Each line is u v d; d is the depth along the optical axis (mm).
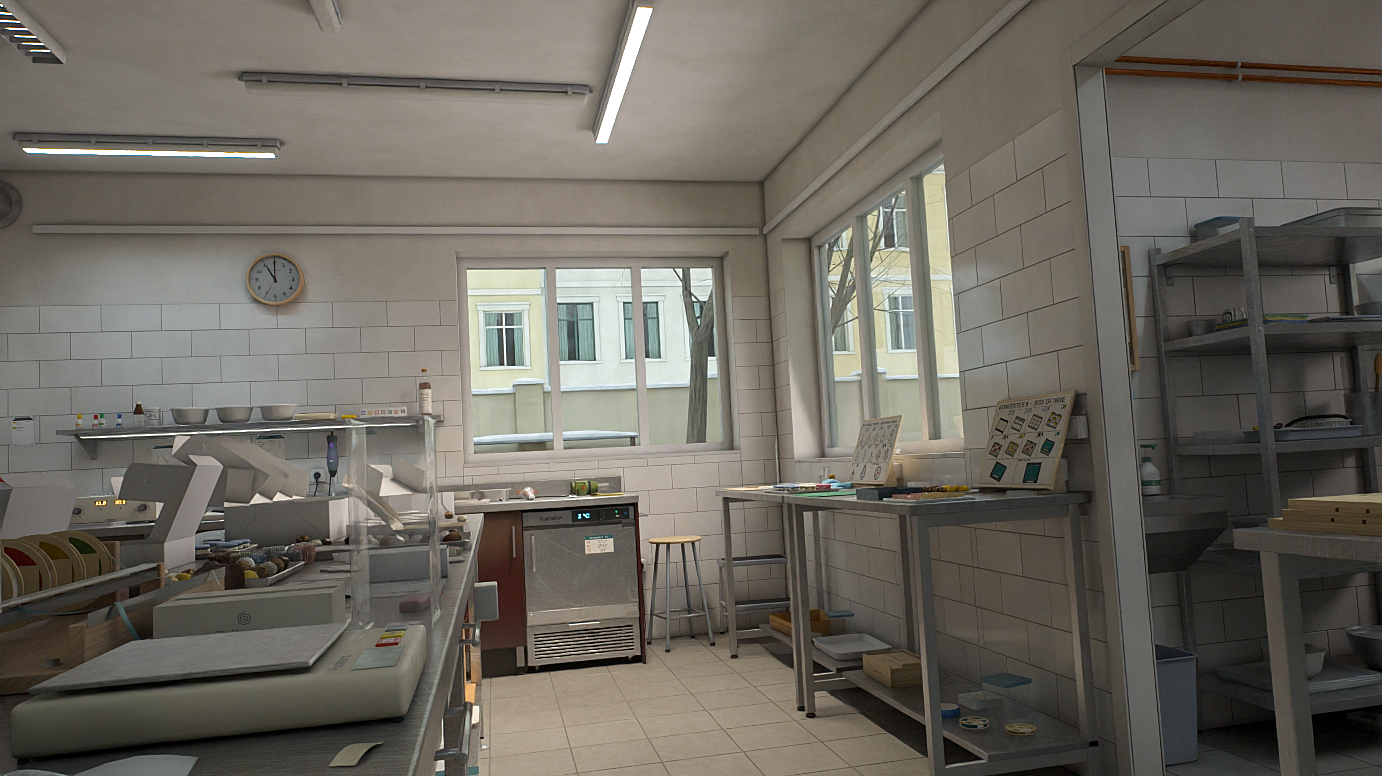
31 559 913
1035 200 3010
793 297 5611
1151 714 2675
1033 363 3057
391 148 4973
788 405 5596
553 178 5636
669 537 5440
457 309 5505
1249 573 2988
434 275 5446
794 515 3765
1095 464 2751
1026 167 3053
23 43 3564
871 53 4117
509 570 4757
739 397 5798
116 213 5093
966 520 2717
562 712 3990
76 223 5045
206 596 915
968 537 3523
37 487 1192
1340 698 2894
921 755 3172
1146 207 3396
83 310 5015
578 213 5666
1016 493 2952
